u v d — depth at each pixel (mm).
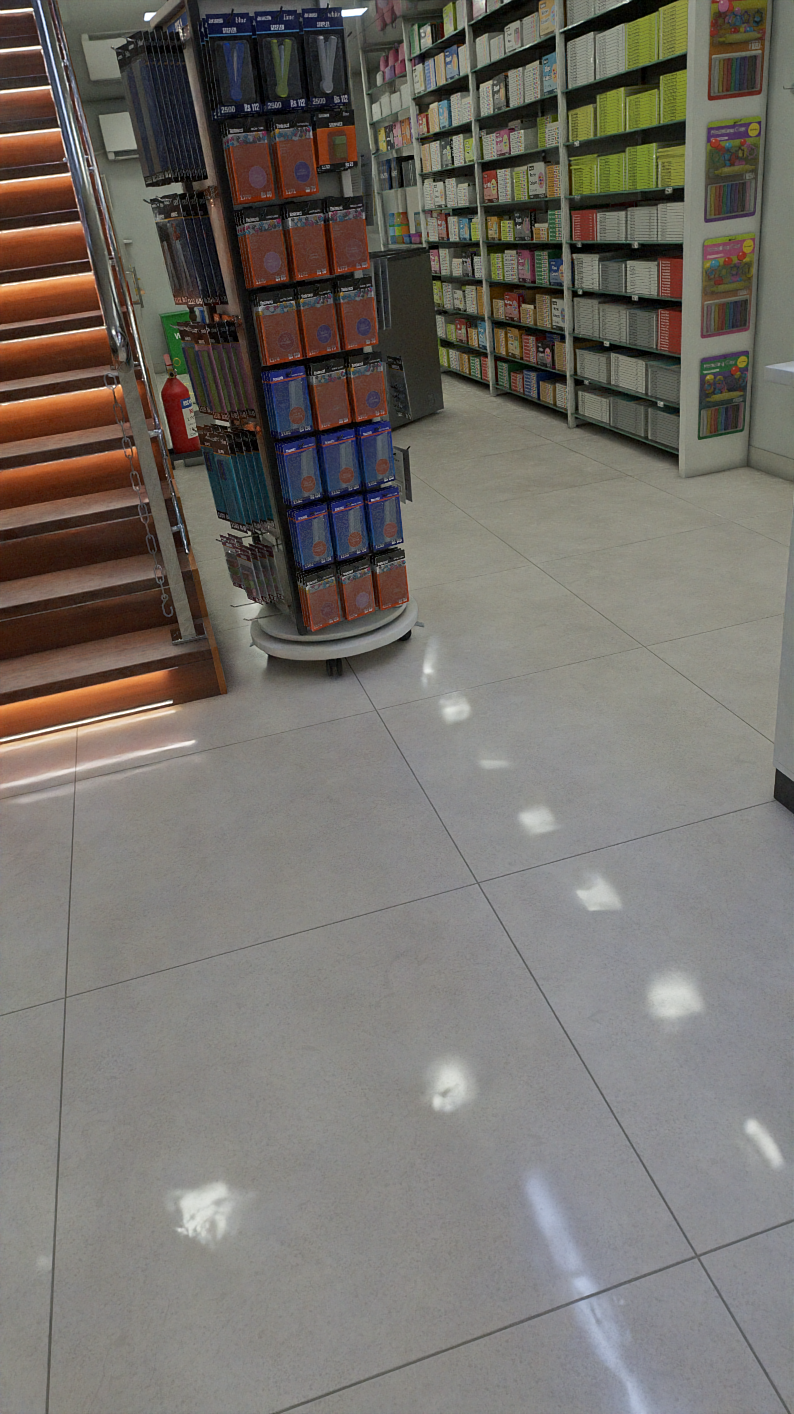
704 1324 1124
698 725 2315
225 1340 1172
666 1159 1316
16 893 2037
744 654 2614
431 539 3804
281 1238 1280
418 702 2591
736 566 3179
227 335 2385
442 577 3413
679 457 4129
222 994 1698
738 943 1660
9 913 1978
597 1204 1270
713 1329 1118
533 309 5402
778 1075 1414
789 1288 1148
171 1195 1356
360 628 2735
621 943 1693
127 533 2932
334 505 2525
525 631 2918
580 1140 1357
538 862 1922
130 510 2876
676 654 2662
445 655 2834
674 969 1624
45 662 2721
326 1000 1655
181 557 2899
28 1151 1451
